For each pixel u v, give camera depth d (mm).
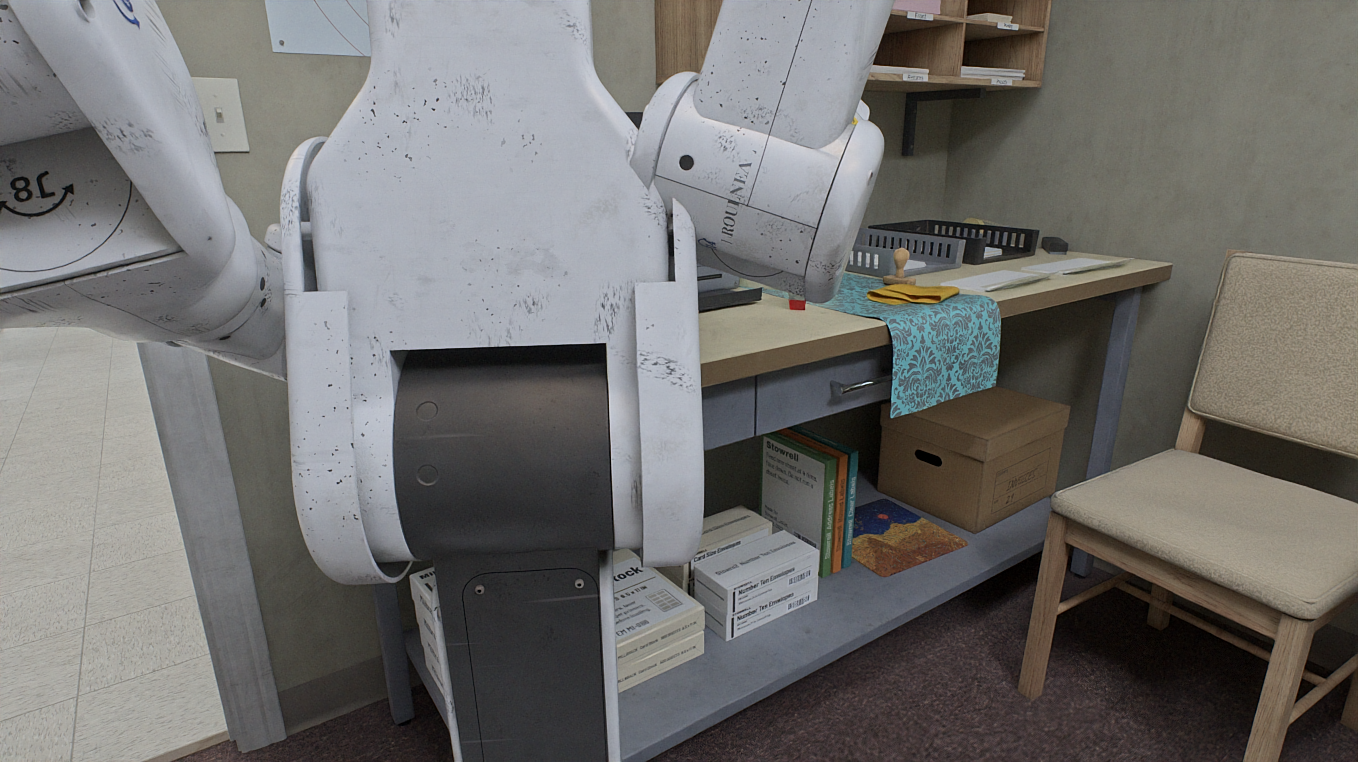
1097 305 1997
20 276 292
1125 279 1688
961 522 1927
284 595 1489
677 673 1422
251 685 1479
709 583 1521
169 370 1274
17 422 3318
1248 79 1643
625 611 1435
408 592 1637
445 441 409
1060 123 1991
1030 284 1567
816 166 381
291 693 1542
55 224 296
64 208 298
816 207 383
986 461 1837
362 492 407
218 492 1362
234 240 325
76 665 1768
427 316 407
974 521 1895
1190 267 1801
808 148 384
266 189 1302
